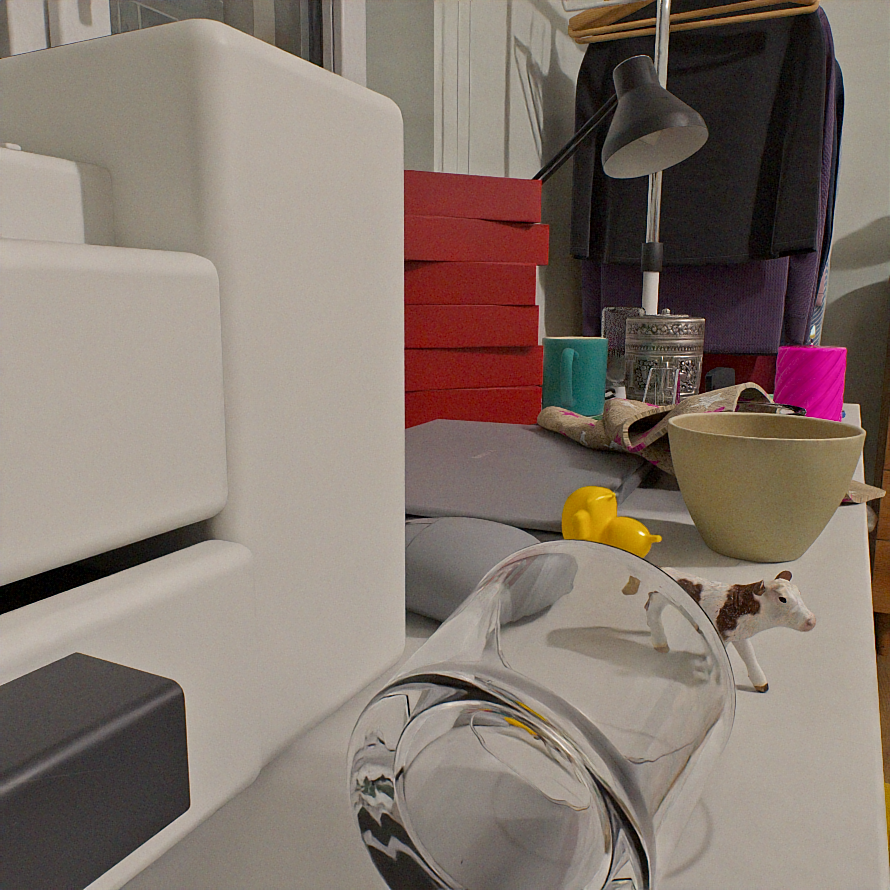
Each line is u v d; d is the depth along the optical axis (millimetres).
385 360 257
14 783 107
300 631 228
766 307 1543
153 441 173
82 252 155
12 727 119
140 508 172
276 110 200
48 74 202
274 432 210
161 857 197
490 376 885
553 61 1672
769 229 1472
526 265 865
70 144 202
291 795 222
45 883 112
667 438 628
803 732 256
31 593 224
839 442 392
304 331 218
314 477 228
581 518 386
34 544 149
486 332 865
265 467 208
